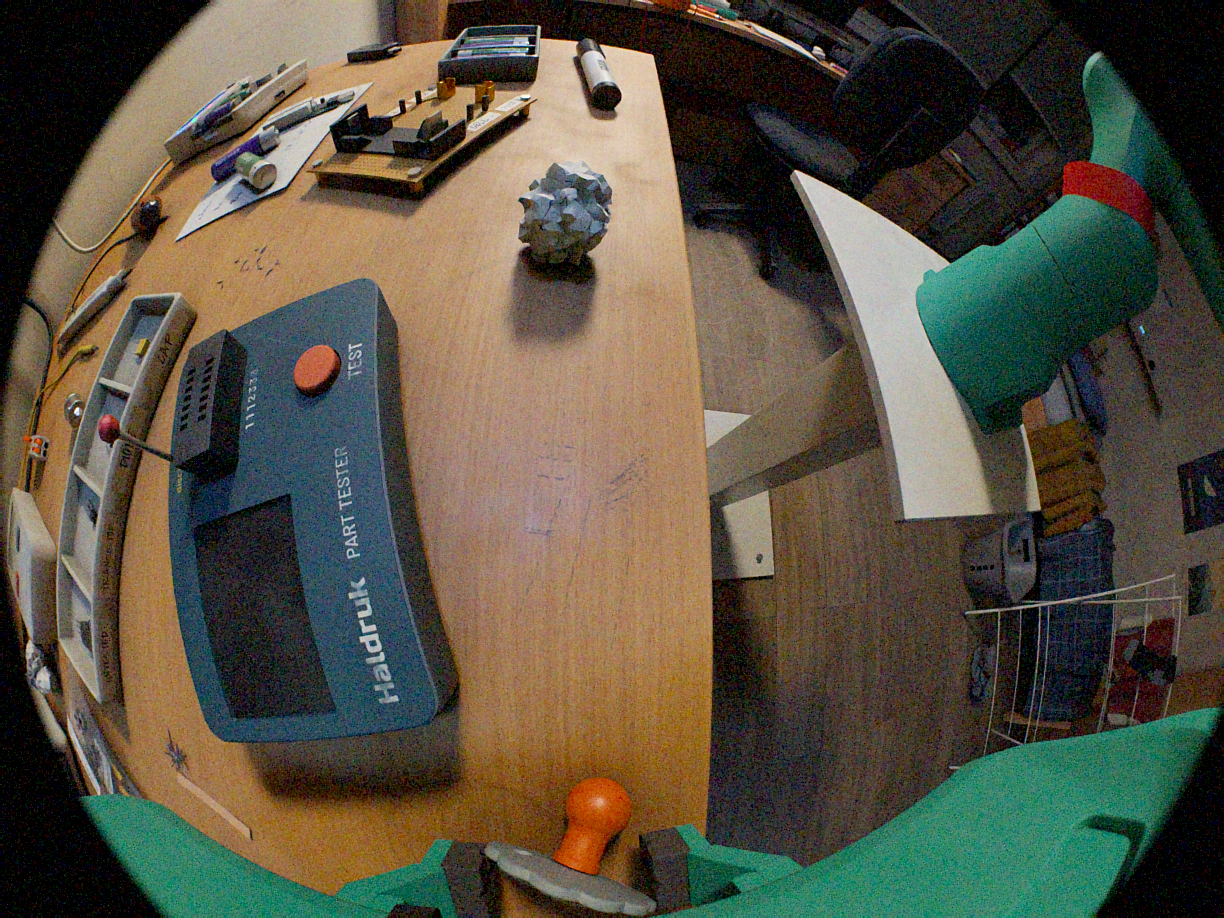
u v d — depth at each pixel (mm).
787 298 1214
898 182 1020
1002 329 183
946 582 1135
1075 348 142
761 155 1528
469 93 119
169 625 52
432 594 79
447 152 105
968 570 1156
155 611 50
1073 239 93
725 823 750
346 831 57
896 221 1230
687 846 61
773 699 866
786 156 776
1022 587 997
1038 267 133
